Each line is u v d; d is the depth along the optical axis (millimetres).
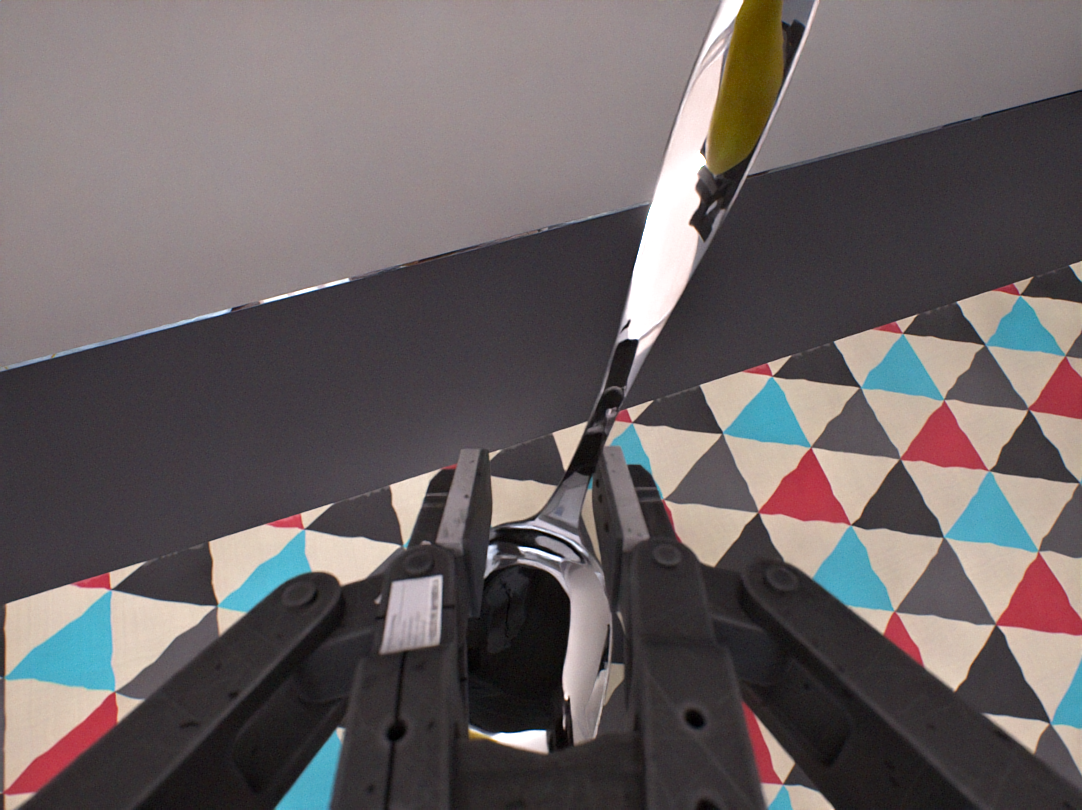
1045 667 178
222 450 190
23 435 188
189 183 150
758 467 197
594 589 124
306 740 73
